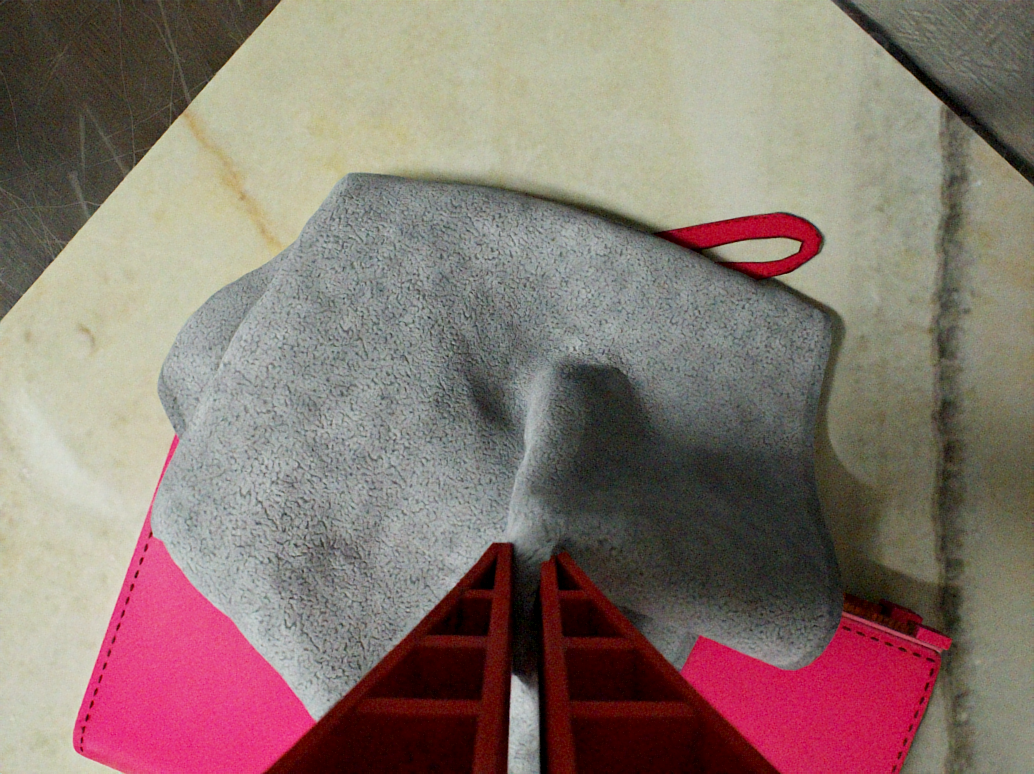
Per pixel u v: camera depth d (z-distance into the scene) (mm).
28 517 210
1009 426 197
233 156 205
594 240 182
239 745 182
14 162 209
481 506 166
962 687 199
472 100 202
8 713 211
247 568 154
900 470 199
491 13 201
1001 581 198
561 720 80
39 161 208
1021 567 198
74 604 210
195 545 156
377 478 161
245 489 157
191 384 178
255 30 204
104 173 208
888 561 199
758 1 198
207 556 155
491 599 112
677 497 161
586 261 183
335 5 203
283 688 181
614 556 136
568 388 174
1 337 209
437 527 165
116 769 191
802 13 197
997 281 197
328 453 161
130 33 206
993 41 170
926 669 175
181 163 206
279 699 181
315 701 155
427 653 97
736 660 176
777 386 193
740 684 176
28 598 210
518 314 185
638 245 185
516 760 138
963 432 198
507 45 201
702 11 199
